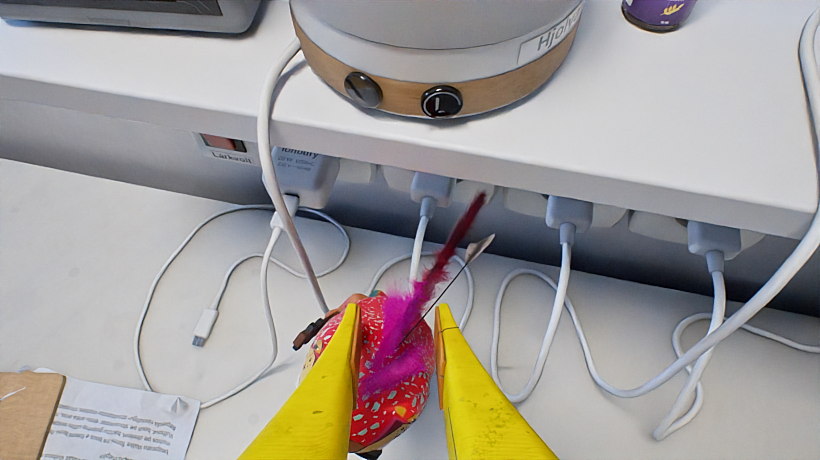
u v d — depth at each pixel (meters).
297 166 0.313
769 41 0.212
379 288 0.418
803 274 0.391
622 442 0.356
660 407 0.367
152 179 0.505
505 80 0.177
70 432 0.363
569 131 0.189
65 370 0.388
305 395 0.135
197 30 0.214
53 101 0.220
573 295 0.413
